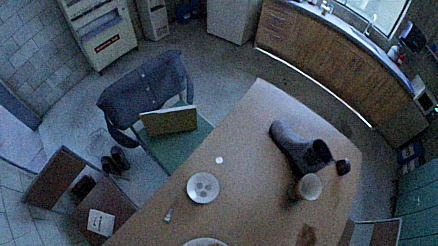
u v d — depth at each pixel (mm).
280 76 1844
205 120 1011
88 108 1696
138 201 1171
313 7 1277
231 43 2236
